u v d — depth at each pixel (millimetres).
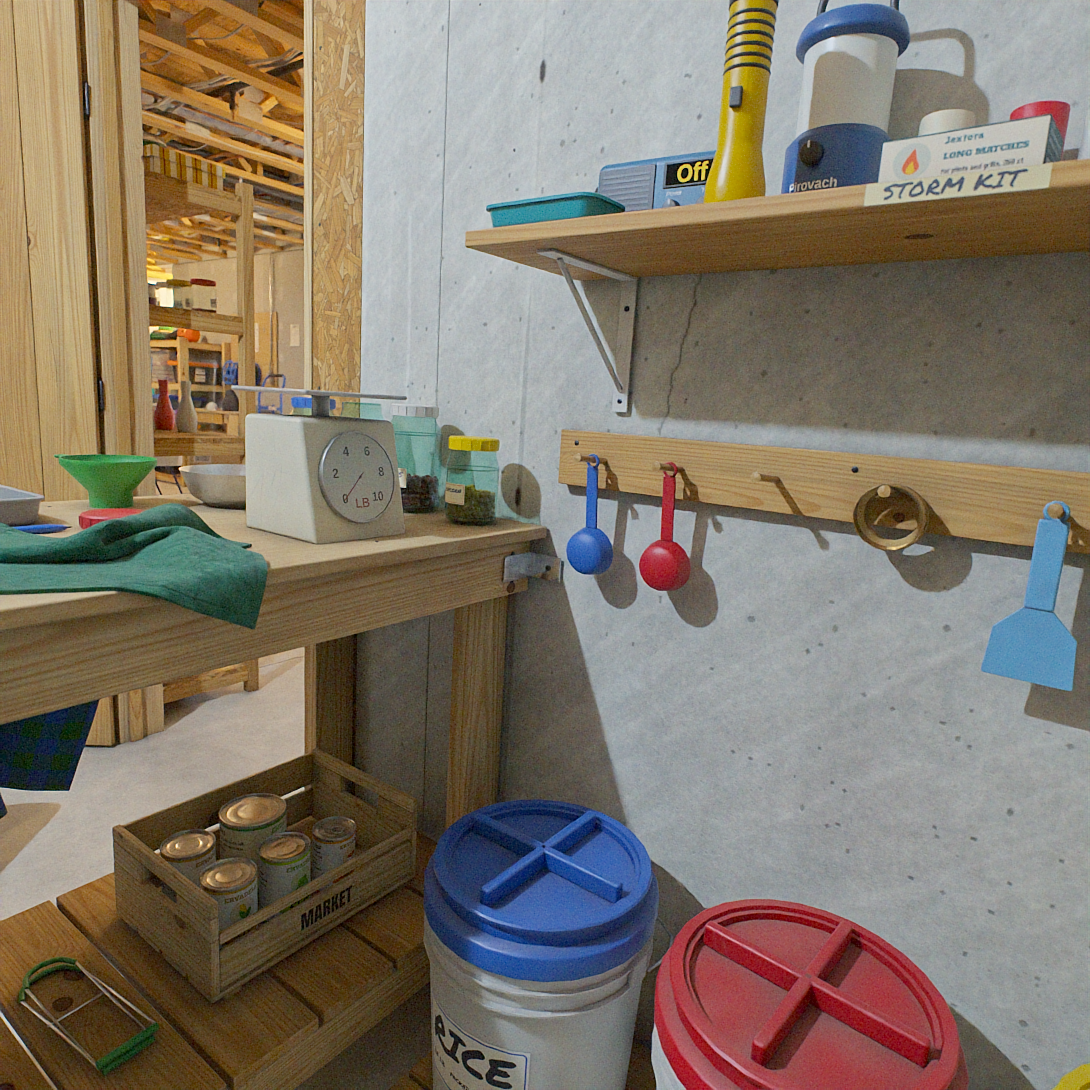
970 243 724
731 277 947
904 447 850
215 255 7616
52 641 649
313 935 1101
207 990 981
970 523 800
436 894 917
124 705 2173
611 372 1021
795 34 869
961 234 693
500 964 833
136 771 2036
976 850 852
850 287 865
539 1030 851
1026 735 810
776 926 878
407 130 1247
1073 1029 815
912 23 798
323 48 1345
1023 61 745
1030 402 774
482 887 876
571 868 931
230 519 1046
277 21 2733
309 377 1469
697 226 723
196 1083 872
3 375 1940
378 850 1181
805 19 861
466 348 1223
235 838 1162
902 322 836
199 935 977
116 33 1888
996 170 568
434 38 1190
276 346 7368
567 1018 853
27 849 1674
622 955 860
